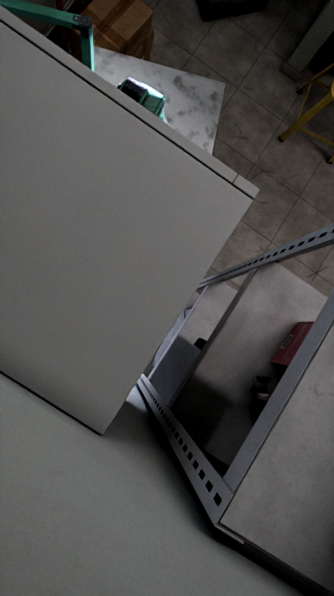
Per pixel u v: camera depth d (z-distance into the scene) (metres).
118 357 0.576
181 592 0.301
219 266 2.389
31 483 0.317
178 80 1.761
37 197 0.576
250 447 0.475
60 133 0.587
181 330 1.342
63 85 0.593
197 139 1.754
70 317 0.571
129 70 1.734
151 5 2.445
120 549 0.306
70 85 0.594
